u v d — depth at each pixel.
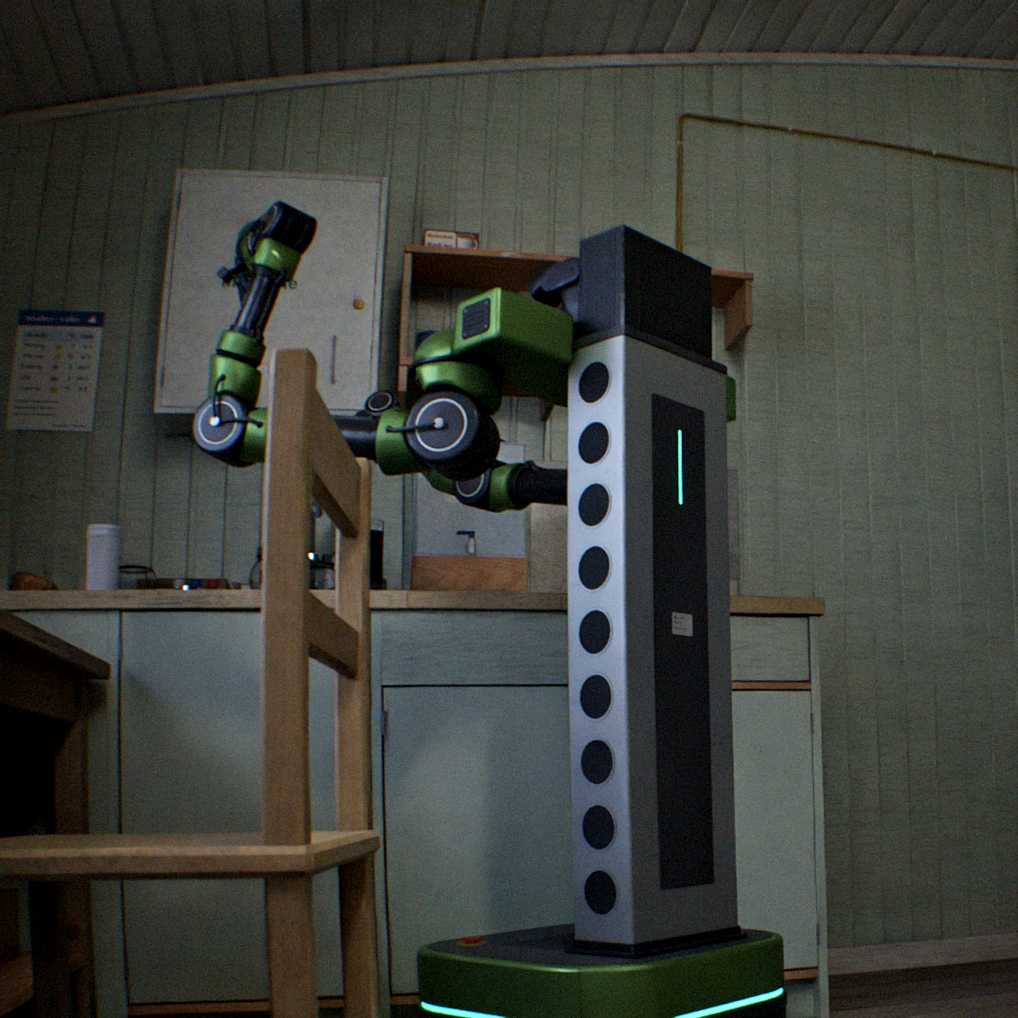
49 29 2.264
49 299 2.558
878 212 3.315
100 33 2.345
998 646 3.372
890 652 3.259
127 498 2.617
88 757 2.079
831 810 3.181
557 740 2.389
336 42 2.681
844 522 3.232
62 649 1.712
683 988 1.688
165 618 2.140
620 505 1.725
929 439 3.331
